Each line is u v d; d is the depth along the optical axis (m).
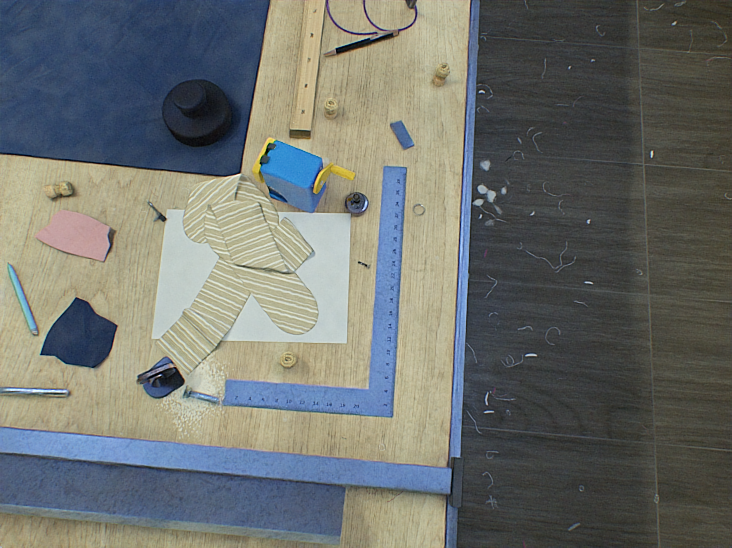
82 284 0.948
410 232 0.971
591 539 1.660
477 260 1.876
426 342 0.923
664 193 1.936
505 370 1.784
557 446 1.726
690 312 1.831
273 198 0.986
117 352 0.919
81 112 1.021
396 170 0.998
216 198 0.981
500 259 1.877
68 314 0.930
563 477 1.704
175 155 1.000
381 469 0.838
